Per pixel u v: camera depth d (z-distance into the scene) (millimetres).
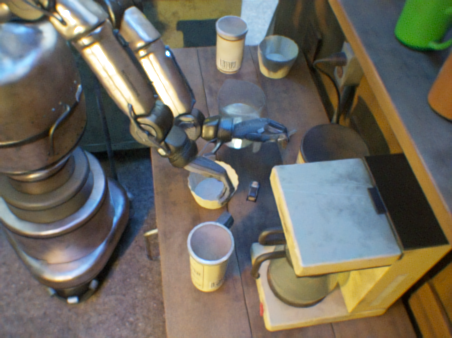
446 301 874
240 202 1104
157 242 2037
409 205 718
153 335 1796
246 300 960
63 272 1658
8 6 713
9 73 1007
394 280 784
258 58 1425
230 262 1008
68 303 1772
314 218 703
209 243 852
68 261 1678
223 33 1250
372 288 804
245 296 965
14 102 1035
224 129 1007
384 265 716
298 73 1394
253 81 1360
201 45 1719
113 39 752
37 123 1107
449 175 555
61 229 1503
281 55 1401
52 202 1438
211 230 869
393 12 752
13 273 1913
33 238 1506
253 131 1001
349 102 1218
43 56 1057
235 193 1118
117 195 1866
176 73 982
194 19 1619
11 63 1017
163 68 964
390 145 1026
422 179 569
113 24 929
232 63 1337
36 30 1085
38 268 1662
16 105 1042
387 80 651
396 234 687
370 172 754
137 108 808
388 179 746
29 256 1678
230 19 1291
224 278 971
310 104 1317
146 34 935
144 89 800
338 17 769
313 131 1037
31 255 1653
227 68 1353
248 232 1056
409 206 717
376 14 746
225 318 934
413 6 651
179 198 1100
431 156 571
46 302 1849
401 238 682
